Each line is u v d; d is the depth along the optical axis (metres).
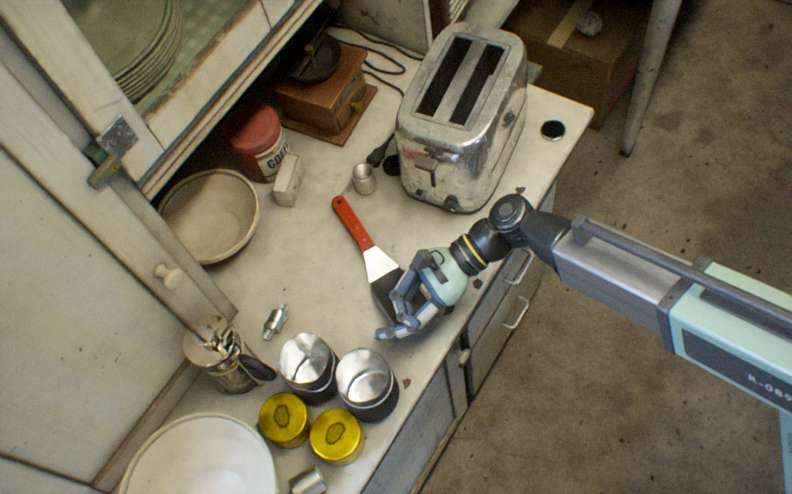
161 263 0.929
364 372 1.110
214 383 1.142
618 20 2.073
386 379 1.102
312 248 1.234
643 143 2.223
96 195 0.778
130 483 1.009
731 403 1.819
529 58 2.173
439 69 1.146
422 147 1.096
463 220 1.218
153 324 0.985
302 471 1.027
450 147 1.071
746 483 1.726
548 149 1.261
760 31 2.363
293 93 1.261
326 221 1.256
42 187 0.720
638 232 2.082
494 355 1.787
